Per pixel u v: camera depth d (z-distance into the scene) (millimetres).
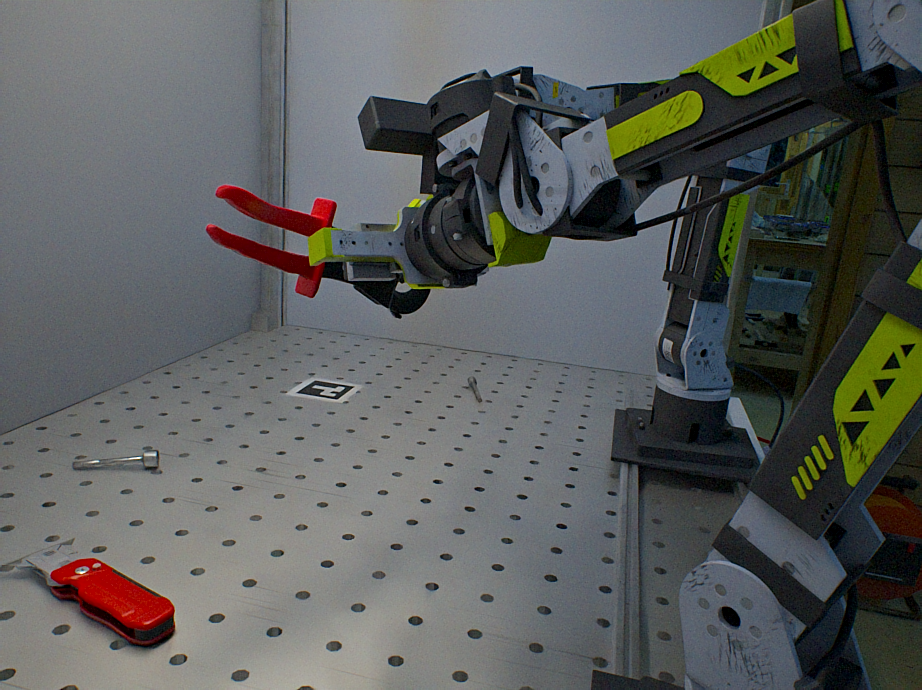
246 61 1274
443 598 617
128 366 1074
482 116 439
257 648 538
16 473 773
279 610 584
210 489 773
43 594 579
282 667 521
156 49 1038
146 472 799
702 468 868
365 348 1359
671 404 904
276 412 1005
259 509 739
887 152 1804
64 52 877
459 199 462
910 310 279
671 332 903
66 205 913
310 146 1381
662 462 876
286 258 612
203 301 1245
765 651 345
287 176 1399
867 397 299
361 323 1446
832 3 286
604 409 1129
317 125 1368
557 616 605
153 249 1093
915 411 335
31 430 882
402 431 975
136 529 684
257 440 907
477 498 802
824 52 290
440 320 1404
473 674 530
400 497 790
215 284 1274
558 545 717
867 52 285
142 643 528
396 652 546
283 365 1217
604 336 1335
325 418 998
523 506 792
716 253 845
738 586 351
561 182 400
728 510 823
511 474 870
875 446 297
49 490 743
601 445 983
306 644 547
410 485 820
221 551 659
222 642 541
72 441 861
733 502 844
